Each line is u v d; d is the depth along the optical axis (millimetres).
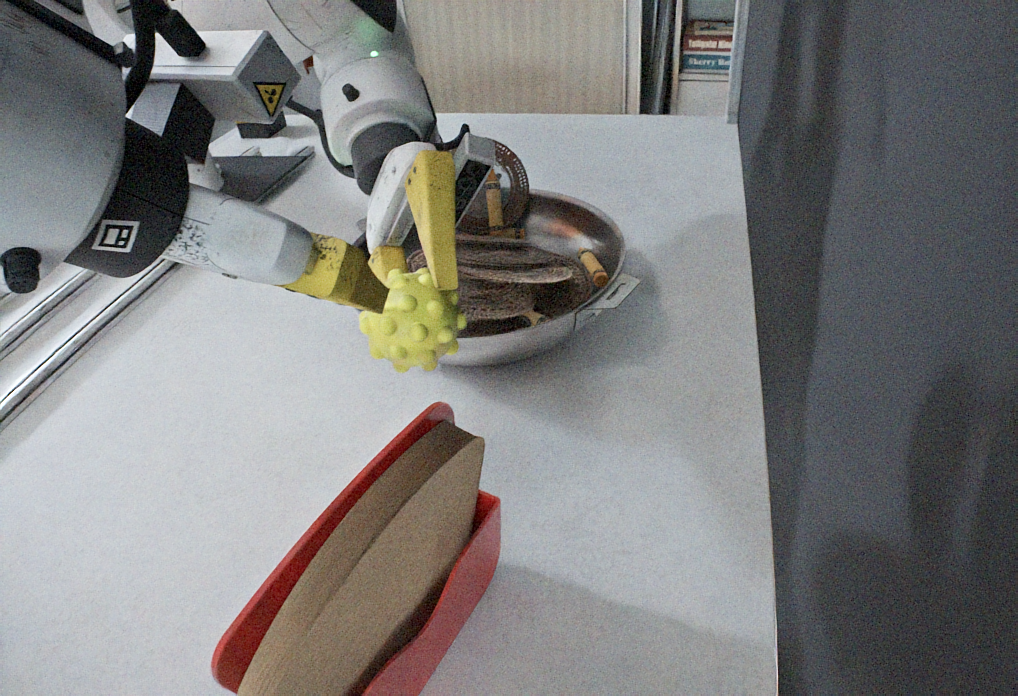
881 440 222
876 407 232
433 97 1960
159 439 527
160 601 401
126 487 484
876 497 220
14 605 397
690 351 570
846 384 276
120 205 191
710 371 546
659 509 436
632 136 1006
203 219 213
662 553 409
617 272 564
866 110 273
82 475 497
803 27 445
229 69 202
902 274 216
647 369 555
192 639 378
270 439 519
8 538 445
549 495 453
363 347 611
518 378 558
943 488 166
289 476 485
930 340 186
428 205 394
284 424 532
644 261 699
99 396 579
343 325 643
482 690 346
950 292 174
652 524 427
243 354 616
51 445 528
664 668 348
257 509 461
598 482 459
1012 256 139
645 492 449
